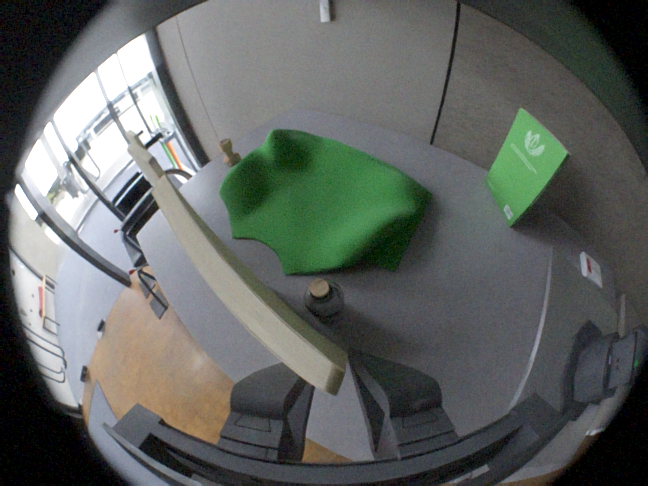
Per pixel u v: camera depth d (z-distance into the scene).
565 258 0.244
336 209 0.322
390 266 0.274
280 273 0.278
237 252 0.298
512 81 0.211
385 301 0.252
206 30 0.400
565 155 0.149
